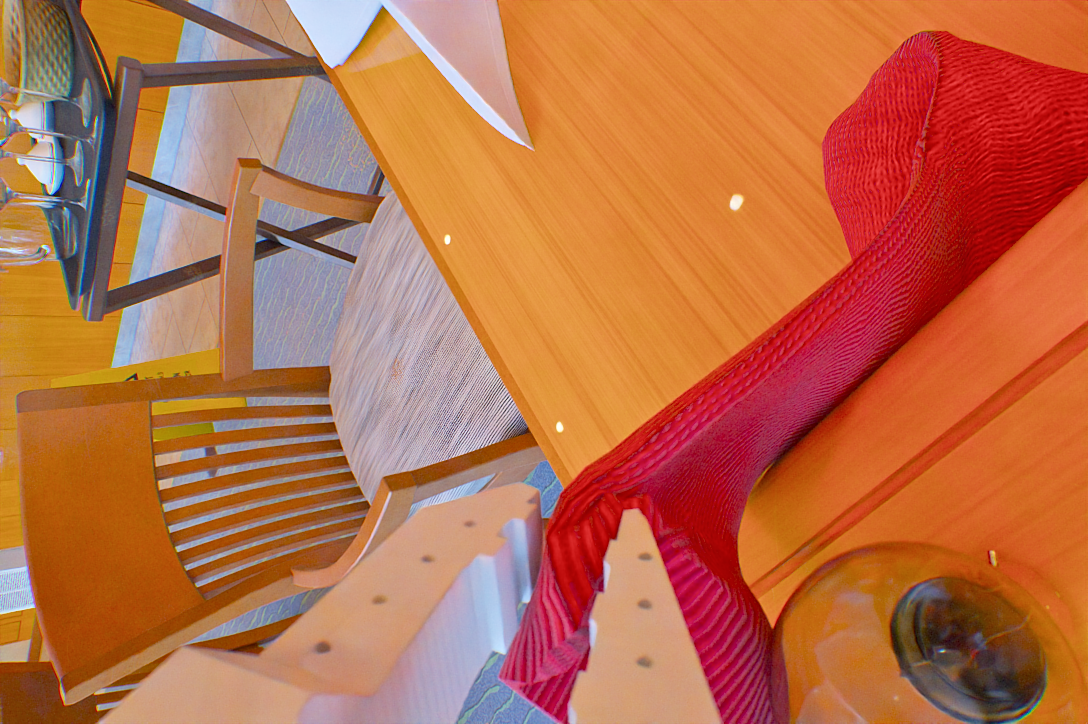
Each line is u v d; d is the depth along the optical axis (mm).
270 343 2665
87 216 1035
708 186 341
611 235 387
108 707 5044
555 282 420
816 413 198
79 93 1131
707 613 120
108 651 876
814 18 299
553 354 424
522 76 436
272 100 2581
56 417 1064
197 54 3140
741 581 146
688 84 347
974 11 256
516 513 114
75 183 1178
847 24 289
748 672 125
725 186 334
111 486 1057
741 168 327
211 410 1155
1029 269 152
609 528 111
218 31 1275
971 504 156
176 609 931
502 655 1703
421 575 100
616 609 94
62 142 1250
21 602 6329
